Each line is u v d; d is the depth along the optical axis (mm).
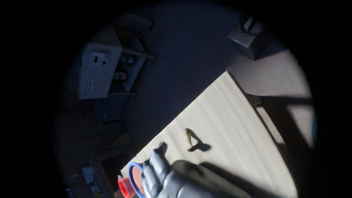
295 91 715
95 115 2400
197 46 1096
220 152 284
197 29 1048
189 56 1176
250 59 852
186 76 1256
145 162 136
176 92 1391
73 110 2123
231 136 258
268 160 220
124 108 2304
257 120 219
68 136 1879
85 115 2255
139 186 476
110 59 1117
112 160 2162
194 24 1052
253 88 893
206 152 309
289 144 811
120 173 2218
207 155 310
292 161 666
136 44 1426
